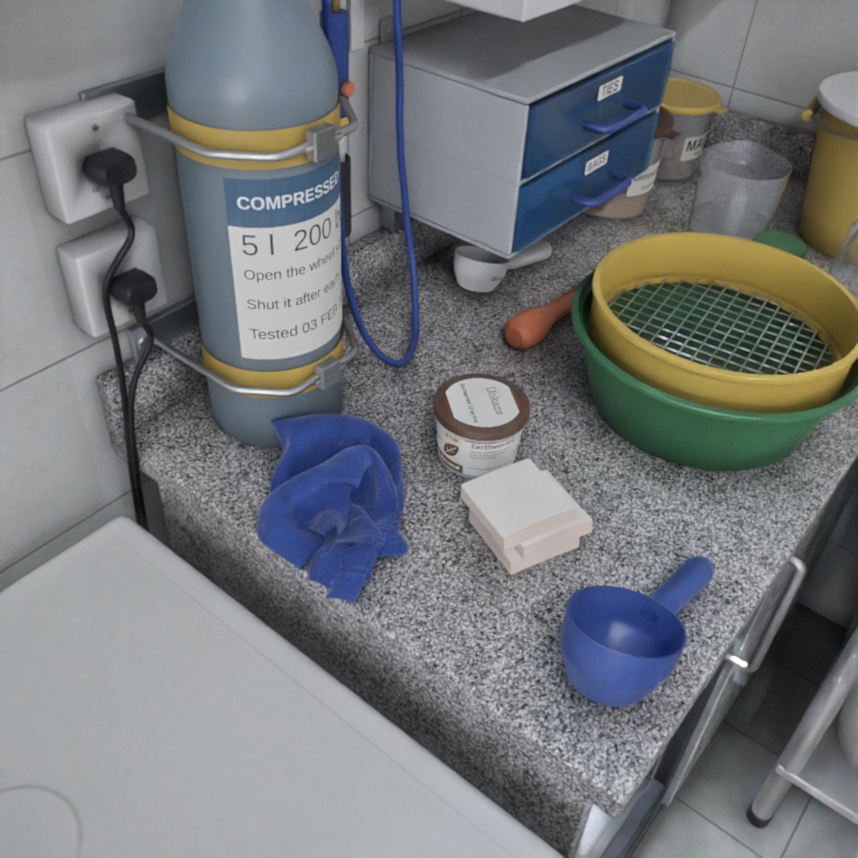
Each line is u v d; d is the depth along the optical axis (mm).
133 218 821
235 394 873
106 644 774
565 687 715
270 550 814
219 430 930
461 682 714
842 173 1200
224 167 713
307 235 771
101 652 768
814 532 1369
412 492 875
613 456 930
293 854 647
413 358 1043
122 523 883
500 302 1145
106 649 770
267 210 739
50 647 769
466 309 1128
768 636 1168
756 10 1414
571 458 924
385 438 888
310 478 821
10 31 666
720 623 772
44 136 695
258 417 884
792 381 821
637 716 699
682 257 1040
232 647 779
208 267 789
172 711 729
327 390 901
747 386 827
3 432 822
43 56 694
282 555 800
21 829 651
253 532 825
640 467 919
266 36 668
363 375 1013
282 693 747
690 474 915
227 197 731
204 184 733
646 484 900
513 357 1055
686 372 838
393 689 797
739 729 1700
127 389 891
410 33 1017
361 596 774
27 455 855
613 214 1326
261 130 695
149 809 667
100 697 735
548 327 1062
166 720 722
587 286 998
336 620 802
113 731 713
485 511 797
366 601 771
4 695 732
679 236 1020
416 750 716
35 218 751
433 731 787
